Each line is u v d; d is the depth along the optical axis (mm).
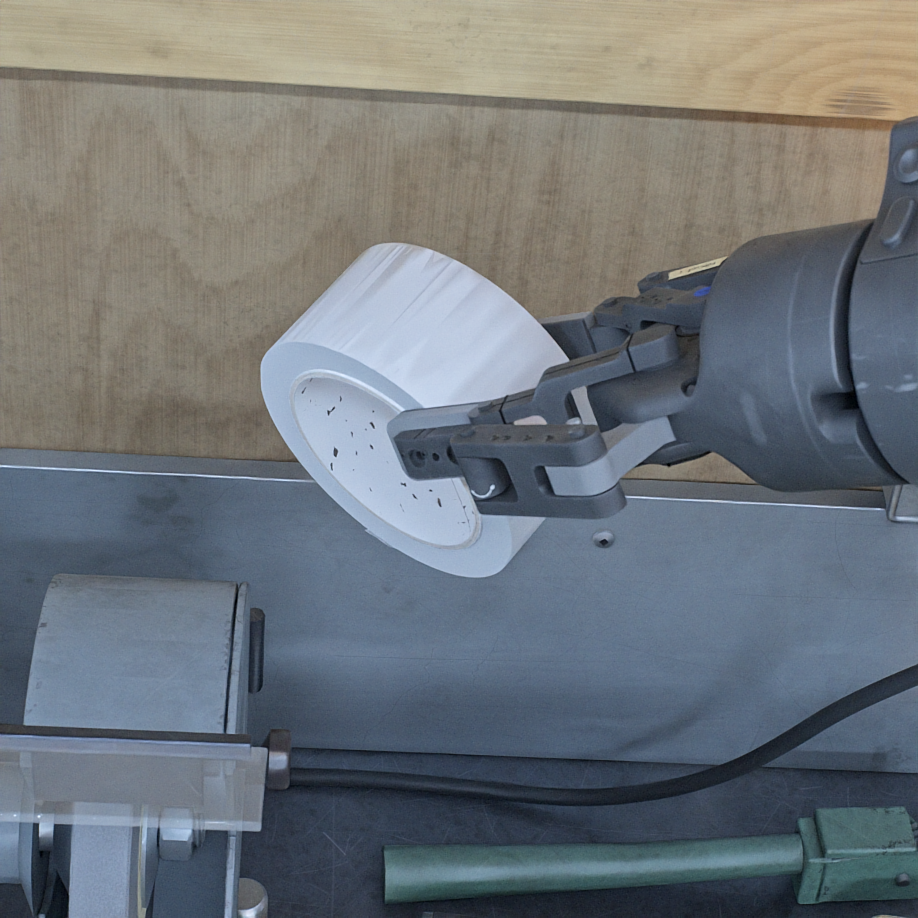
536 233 941
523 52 861
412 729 1113
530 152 915
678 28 856
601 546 1034
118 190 924
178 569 1041
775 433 656
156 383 989
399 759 1120
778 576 1050
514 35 856
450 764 1121
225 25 851
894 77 871
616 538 1033
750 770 1030
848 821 1064
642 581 1051
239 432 1007
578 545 1036
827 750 1128
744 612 1065
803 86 873
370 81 868
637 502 1019
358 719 1108
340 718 1107
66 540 1028
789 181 926
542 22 853
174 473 1004
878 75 870
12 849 813
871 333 624
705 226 940
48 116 901
